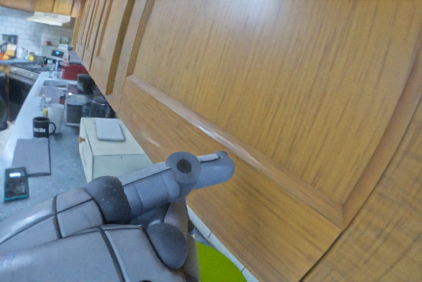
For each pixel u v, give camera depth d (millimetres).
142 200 70
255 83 112
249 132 116
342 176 78
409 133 54
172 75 176
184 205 100
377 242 60
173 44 177
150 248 51
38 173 556
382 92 65
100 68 391
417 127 51
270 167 102
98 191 61
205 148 133
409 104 55
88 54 571
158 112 180
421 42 51
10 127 2070
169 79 180
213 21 137
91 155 534
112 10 390
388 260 56
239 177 112
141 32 232
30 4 1866
